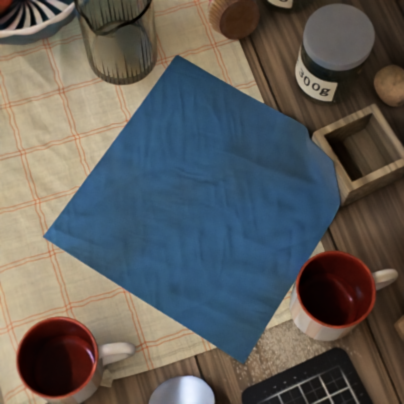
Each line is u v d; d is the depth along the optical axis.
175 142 1.065
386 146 1.027
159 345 0.982
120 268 1.011
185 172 1.052
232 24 1.072
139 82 1.093
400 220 1.034
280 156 1.059
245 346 0.981
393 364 0.977
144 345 0.982
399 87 1.043
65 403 0.921
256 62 1.105
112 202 1.039
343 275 0.984
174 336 0.985
